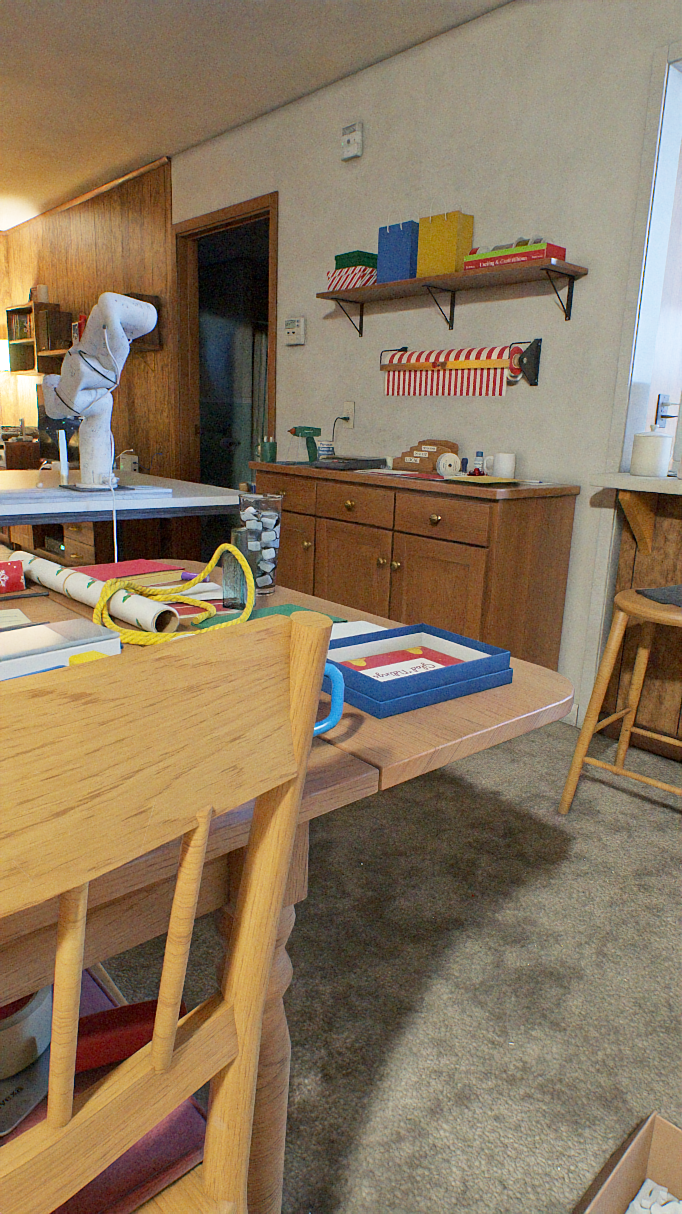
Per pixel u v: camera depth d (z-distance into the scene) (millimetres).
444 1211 1030
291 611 1135
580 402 2561
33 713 319
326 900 1689
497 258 2544
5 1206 409
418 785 2242
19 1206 415
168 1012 458
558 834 2001
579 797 2206
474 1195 1054
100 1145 450
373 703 750
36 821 329
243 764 426
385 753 670
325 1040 1307
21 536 5456
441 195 2879
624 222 2367
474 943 1568
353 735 706
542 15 2480
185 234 4228
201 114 3612
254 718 427
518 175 2623
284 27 2778
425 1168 1090
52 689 323
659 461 2282
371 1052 1287
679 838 2005
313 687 449
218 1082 554
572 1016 1383
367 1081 1230
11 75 3268
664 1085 1244
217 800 414
